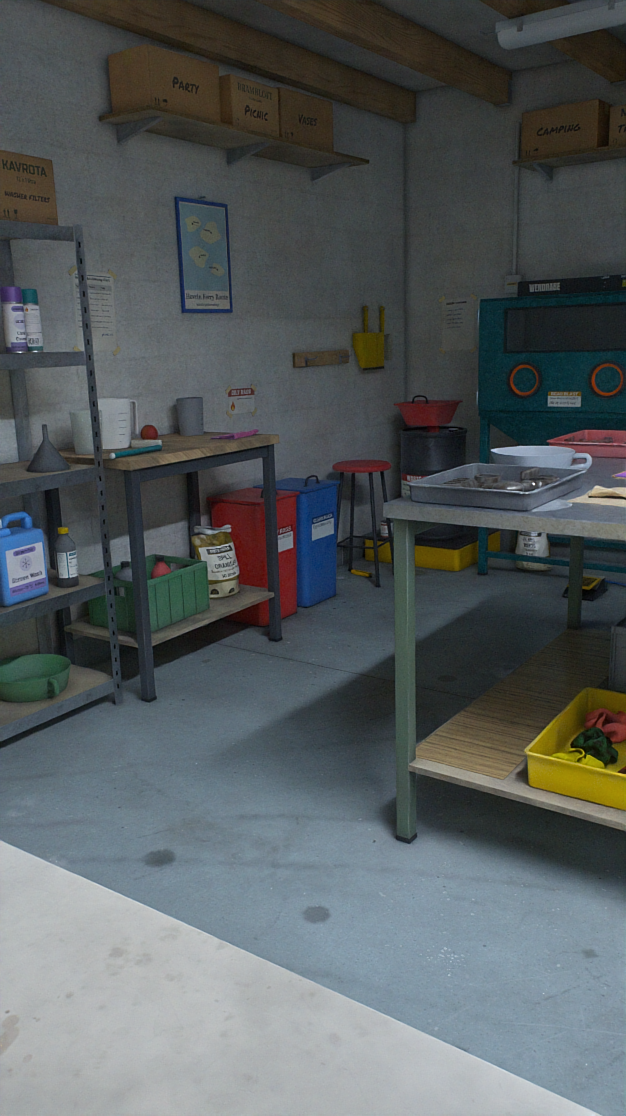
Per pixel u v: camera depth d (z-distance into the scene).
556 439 2.892
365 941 1.972
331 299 4.806
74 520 3.554
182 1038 0.498
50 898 0.626
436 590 4.612
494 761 2.284
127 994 0.532
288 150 4.082
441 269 5.260
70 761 2.865
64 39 3.281
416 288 5.374
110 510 3.700
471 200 5.075
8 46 3.103
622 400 4.231
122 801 2.604
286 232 4.434
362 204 4.945
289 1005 0.519
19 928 0.596
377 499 5.423
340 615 4.255
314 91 4.448
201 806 2.560
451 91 5.014
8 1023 0.514
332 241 4.755
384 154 5.067
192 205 3.878
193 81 3.482
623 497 2.083
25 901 0.624
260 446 3.681
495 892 2.128
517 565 4.965
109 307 3.579
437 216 5.208
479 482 2.302
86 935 0.586
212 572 3.762
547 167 4.729
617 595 4.424
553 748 2.288
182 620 3.521
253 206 4.215
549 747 2.263
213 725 3.092
